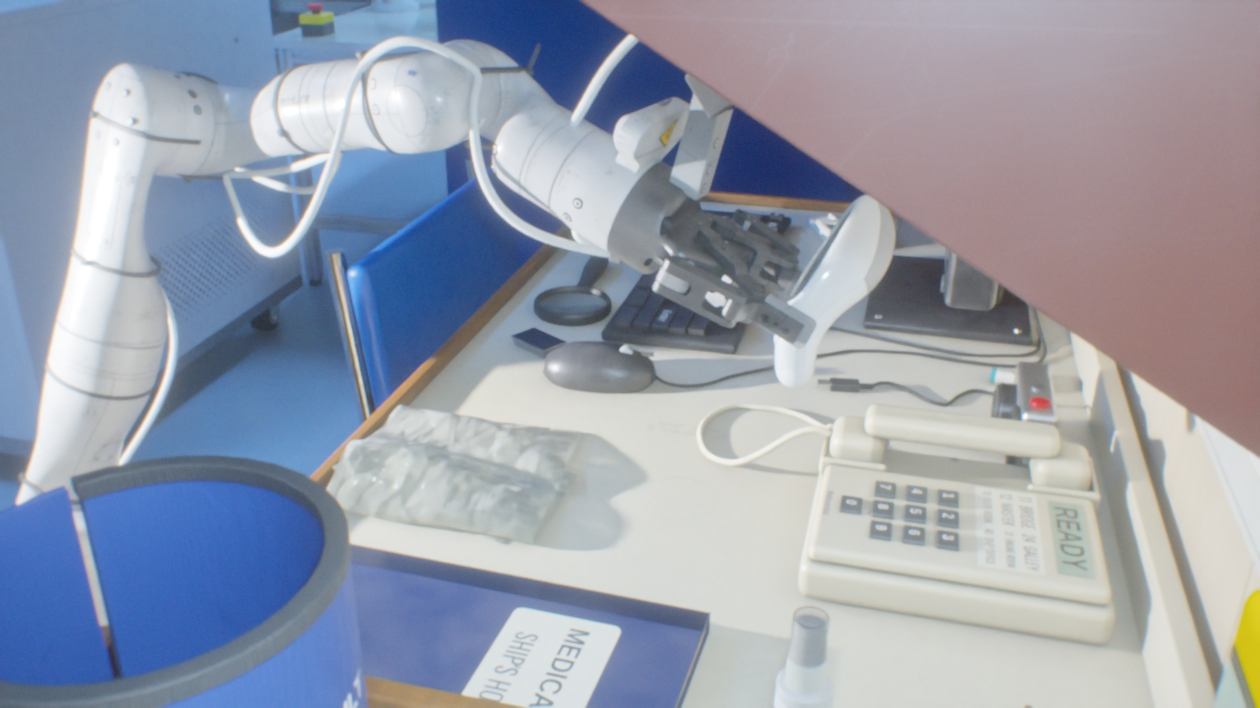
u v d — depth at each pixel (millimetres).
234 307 2740
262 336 2984
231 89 1000
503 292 1229
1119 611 753
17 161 2019
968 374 1082
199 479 365
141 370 1017
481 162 801
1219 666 638
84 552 1031
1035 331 1177
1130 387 961
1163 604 680
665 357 1112
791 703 578
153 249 2416
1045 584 713
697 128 745
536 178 790
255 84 2722
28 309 2085
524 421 989
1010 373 1052
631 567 794
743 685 685
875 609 753
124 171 948
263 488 361
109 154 951
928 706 670
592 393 1040
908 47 335
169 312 1123
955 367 1096
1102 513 862
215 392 2685
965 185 347
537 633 703
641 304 1184
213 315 2658
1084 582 712
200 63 2504
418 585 747
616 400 1027
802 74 346
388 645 692
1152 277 344
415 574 758
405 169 4463
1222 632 640
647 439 962
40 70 2048
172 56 2407
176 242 2491
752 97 353
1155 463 842
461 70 805
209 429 2520
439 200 4092
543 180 788
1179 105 323
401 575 757
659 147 777
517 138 789
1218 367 350
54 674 372
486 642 695
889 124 346
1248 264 336
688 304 737
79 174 2175
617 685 661
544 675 668
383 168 4474
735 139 2046
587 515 854
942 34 331
